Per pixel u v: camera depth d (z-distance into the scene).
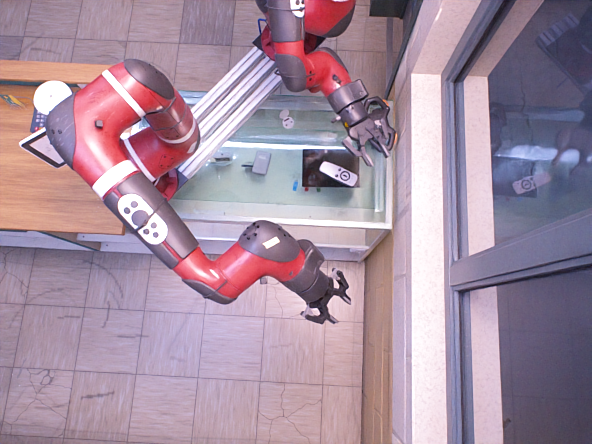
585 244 0.653
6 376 2.371
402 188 1.543
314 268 0.930
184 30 2.830
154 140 1.181
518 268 0.858
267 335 2.407
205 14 2.855
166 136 1.082
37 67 1.613
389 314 1.664
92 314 2.439
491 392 1.253
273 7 1.034
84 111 0.797
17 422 2.319
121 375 2.367
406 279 1.404
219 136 1.611
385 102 1.637
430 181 1.393
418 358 1.275
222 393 2.343
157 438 2.296
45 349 2.400
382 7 2.755
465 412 1.195
